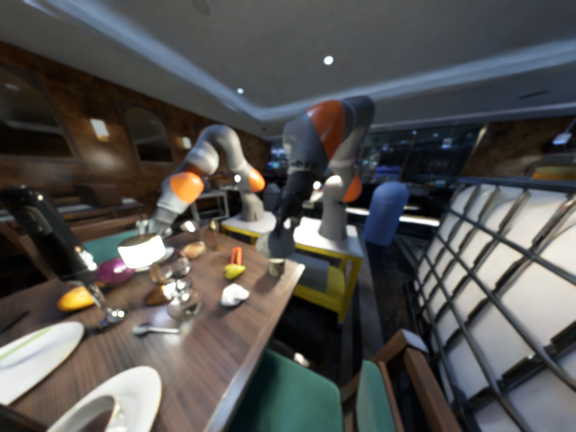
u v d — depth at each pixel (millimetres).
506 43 1411
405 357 248
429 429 577
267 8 1162
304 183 283
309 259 1275
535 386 353
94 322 370
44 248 259
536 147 2693
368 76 1956
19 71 1369
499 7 1111
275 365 478
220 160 3606
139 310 404
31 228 244
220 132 689
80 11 1204
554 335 327
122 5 1170
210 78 2097
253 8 1165
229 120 3277
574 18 1173
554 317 352
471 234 685
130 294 453
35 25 1137
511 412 363
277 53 1611
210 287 488
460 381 543
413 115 2702
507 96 1965
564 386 314
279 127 3715
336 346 883
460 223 798
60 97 1585
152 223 508
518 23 1223
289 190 288
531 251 416
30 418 207
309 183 288
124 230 1084
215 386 268
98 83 1790
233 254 652
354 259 754
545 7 1102
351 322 1025
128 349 318
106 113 1889
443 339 688
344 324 1011
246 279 528
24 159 1465
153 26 1339
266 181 5137
